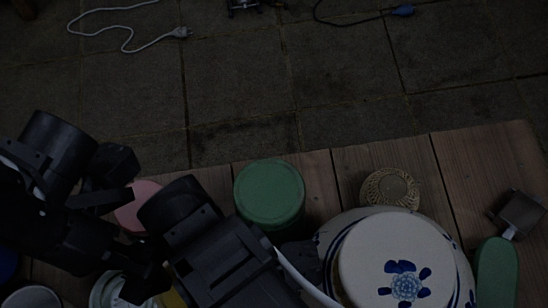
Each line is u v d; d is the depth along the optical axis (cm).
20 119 187.5
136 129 182.2
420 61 185.4
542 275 73.7
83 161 49.0
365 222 55.5
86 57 196.7
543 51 183.4
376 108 178.9
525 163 80.7
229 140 177.9
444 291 52.0
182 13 202.1
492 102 176.8
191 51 194.4
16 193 41.3
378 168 82.1
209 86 187.5
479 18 191.1
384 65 185.7
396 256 53.8
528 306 72.1
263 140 177.0
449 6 194.2
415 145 83.2
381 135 174.6
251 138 177.6
